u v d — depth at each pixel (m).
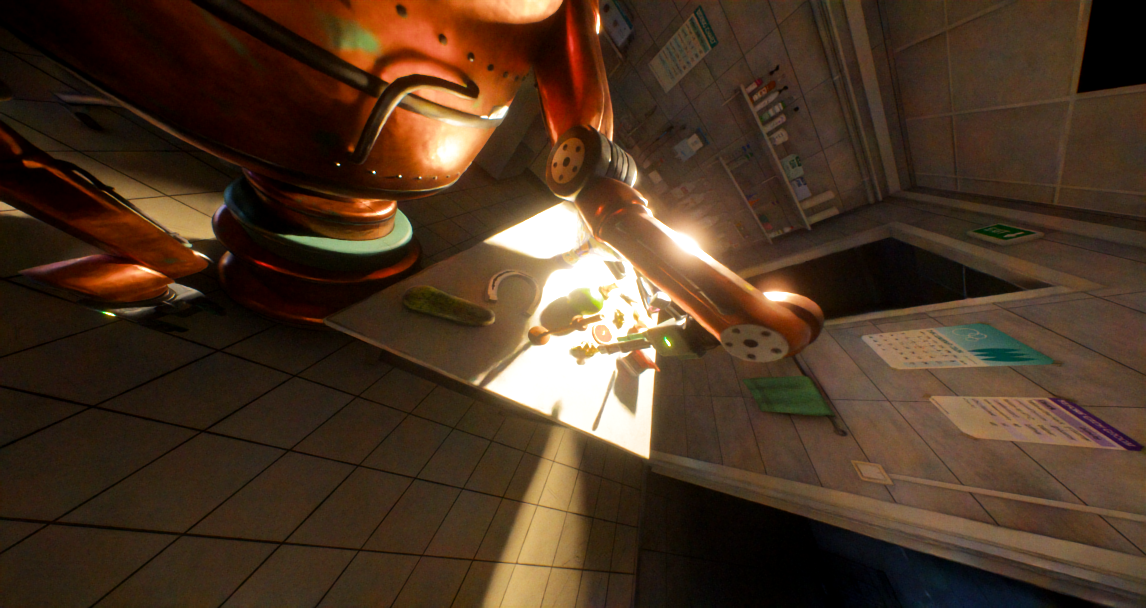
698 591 1.316
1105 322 0.846
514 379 0.385
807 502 0.944
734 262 2.656
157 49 0.151
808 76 1.606
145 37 0.146
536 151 2.004
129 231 0.305
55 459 0.445
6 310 0.478
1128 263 0.920
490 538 0.819
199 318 0.630
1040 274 1.041
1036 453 0.736
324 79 0.175
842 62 1.503
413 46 0.173
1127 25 0.767
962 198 1.564
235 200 0.400
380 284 0.623
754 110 1.695
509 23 0.194
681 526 1.467
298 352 0.722
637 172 1.958
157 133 0.743
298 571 0.555
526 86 1.326
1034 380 0.842
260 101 0.182
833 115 1.718
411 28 0.163
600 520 1.125
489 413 1.016
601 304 0.550
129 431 0.502
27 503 0.416
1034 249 1.128
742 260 2.589
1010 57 1.036
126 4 0.132
